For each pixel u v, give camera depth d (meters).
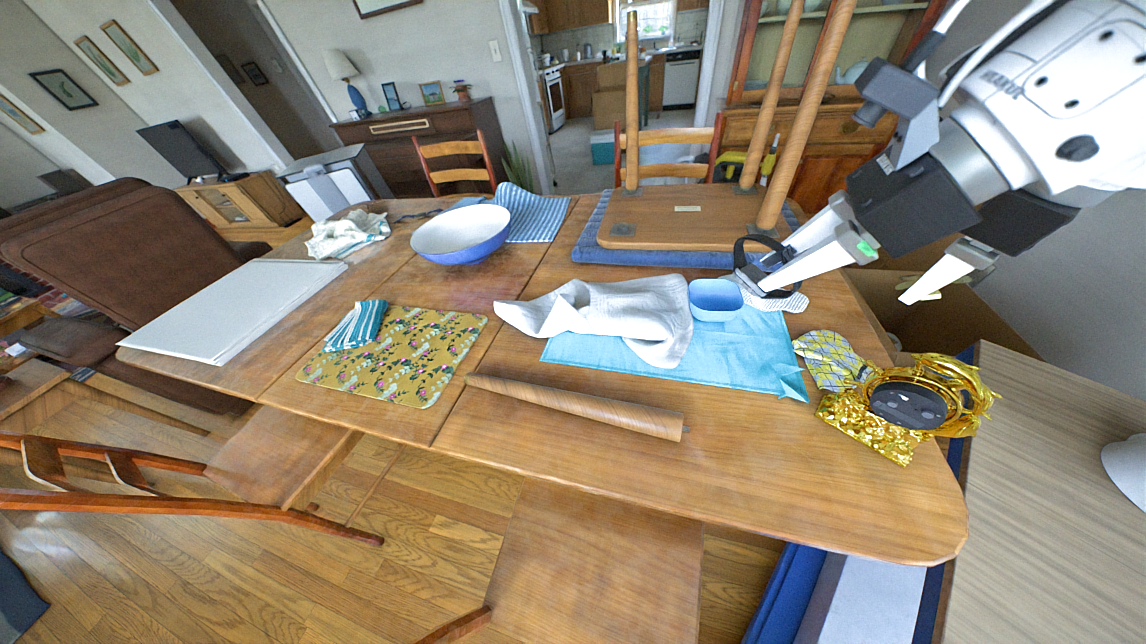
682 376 0.467
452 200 1.171
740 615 0.766
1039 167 0.129
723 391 0.441
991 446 0.403
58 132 2.630
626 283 0.649
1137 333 0.659
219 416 1.473
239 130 2.949
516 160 2.368
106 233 0.927
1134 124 0.106
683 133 1.024
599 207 0.876
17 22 2.315
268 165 3.236
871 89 0.152
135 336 0.716
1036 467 0.377
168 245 1.081
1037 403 0.434
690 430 0.406
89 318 2.461
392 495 1.098
